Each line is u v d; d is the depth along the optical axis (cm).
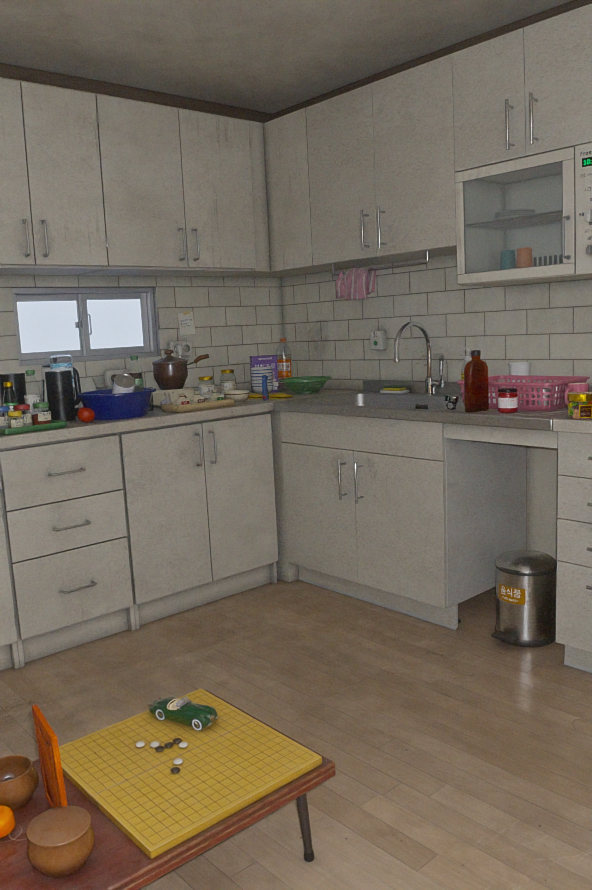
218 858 163.0
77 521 274.2
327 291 377.4
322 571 325.5
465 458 276.6
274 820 175.3
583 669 242.7
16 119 271.2
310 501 325.1
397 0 255.3
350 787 186.9
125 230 304.8
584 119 234.7
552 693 228.9
